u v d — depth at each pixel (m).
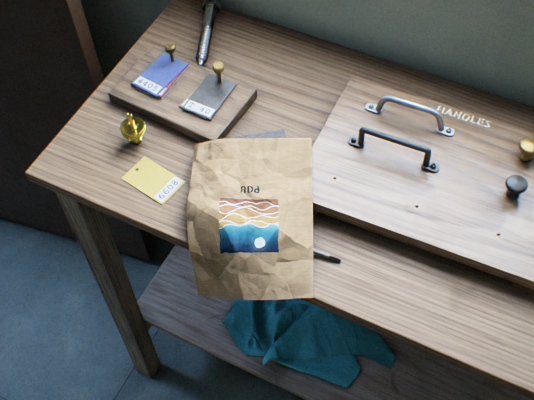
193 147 1.113
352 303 0.956
